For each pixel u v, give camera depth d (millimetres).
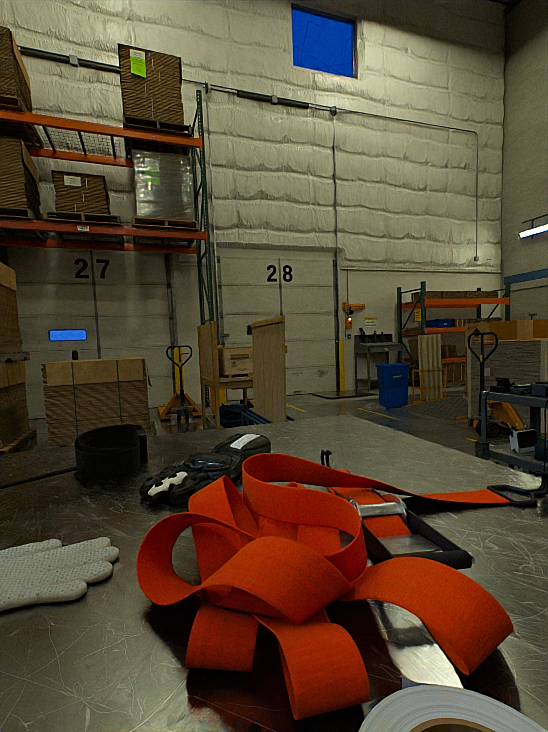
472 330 6697
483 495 591
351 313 8851
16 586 398
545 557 430
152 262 7504
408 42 9109
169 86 6161
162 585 391
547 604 357
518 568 412
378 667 295
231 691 280
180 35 7434
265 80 8081
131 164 6857
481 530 492
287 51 8206
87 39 6934
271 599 276
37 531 541
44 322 6951
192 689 284
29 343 6891
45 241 6481
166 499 630
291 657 254
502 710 211
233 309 8089
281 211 8264
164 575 409
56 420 4438
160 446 967
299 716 243
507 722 205
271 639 326
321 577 299
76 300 7101
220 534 442
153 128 5956
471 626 273
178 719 262
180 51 7429
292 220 8367
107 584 412
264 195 8159
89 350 7213
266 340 3849
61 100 6833
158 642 329
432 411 6067
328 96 8517
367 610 356
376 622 341
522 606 355
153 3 7225
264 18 8008
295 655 255
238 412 4671
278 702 271
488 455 2166
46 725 264
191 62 7529
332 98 8540
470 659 266
